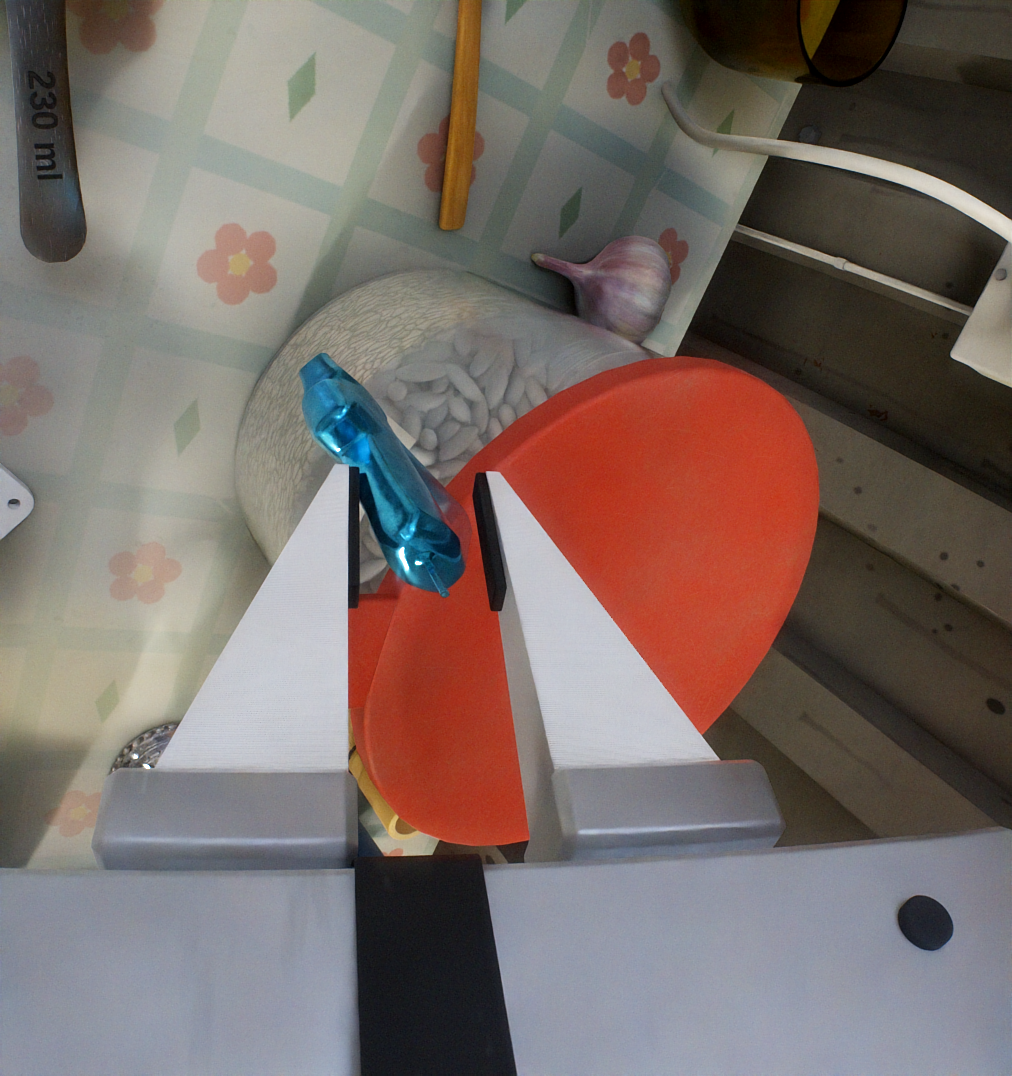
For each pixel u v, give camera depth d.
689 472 0.302
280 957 0.078
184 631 0.422
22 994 0.071
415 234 0.387
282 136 0.334
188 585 0.411
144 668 0.420
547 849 0.110
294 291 0.369
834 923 0.090
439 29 0.346
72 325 0.325
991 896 0.095
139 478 0.371
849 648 0.465
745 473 0.321
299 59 0.322
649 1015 0.080
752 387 0.293
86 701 0.410
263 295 0.363
